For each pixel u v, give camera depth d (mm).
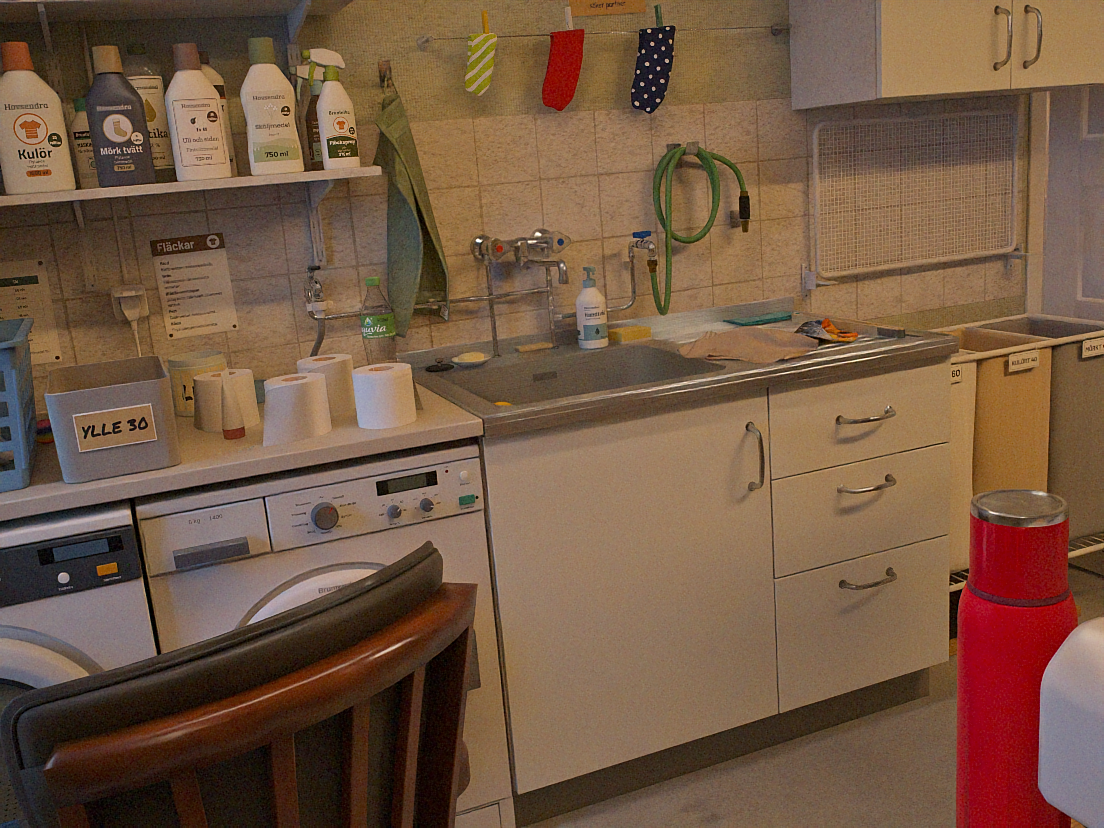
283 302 2366
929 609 2477
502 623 2050
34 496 1668
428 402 2112
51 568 1695
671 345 2515
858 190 2904
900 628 2453
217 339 2326
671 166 2589
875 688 2549
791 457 2243
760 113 2743
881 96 2462
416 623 1129
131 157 1987
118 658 1766
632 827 2204
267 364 2377
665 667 2218
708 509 2186
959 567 2758
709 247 2758
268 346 2372
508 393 2460
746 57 2700
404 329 2416
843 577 2359
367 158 2379
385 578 1146
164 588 1793
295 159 2105
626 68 2579
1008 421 2730
